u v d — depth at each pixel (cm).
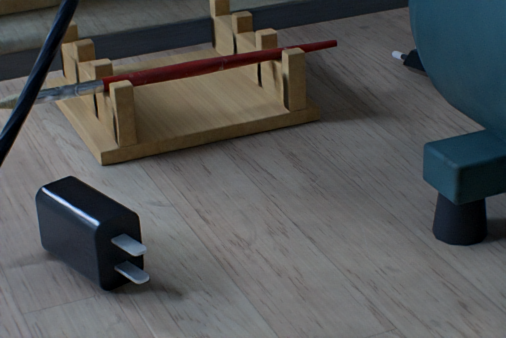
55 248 47.5
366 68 66.6
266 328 43.1
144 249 44.2
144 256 48.3
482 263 46.7
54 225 46.9
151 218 51.3
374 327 42.9
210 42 71.6
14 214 52.1
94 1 80.2
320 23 74.0
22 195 53.8
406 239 48.7
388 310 43.9
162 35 75.6
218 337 42.7
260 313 44.1
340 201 52.0
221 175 54.8
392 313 43.7
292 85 58.7
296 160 56.0
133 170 55.7
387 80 64.8
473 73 43.6
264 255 48.0
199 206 52.1
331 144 57.5
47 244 48.0
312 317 43.7
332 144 57.5
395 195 52.3
